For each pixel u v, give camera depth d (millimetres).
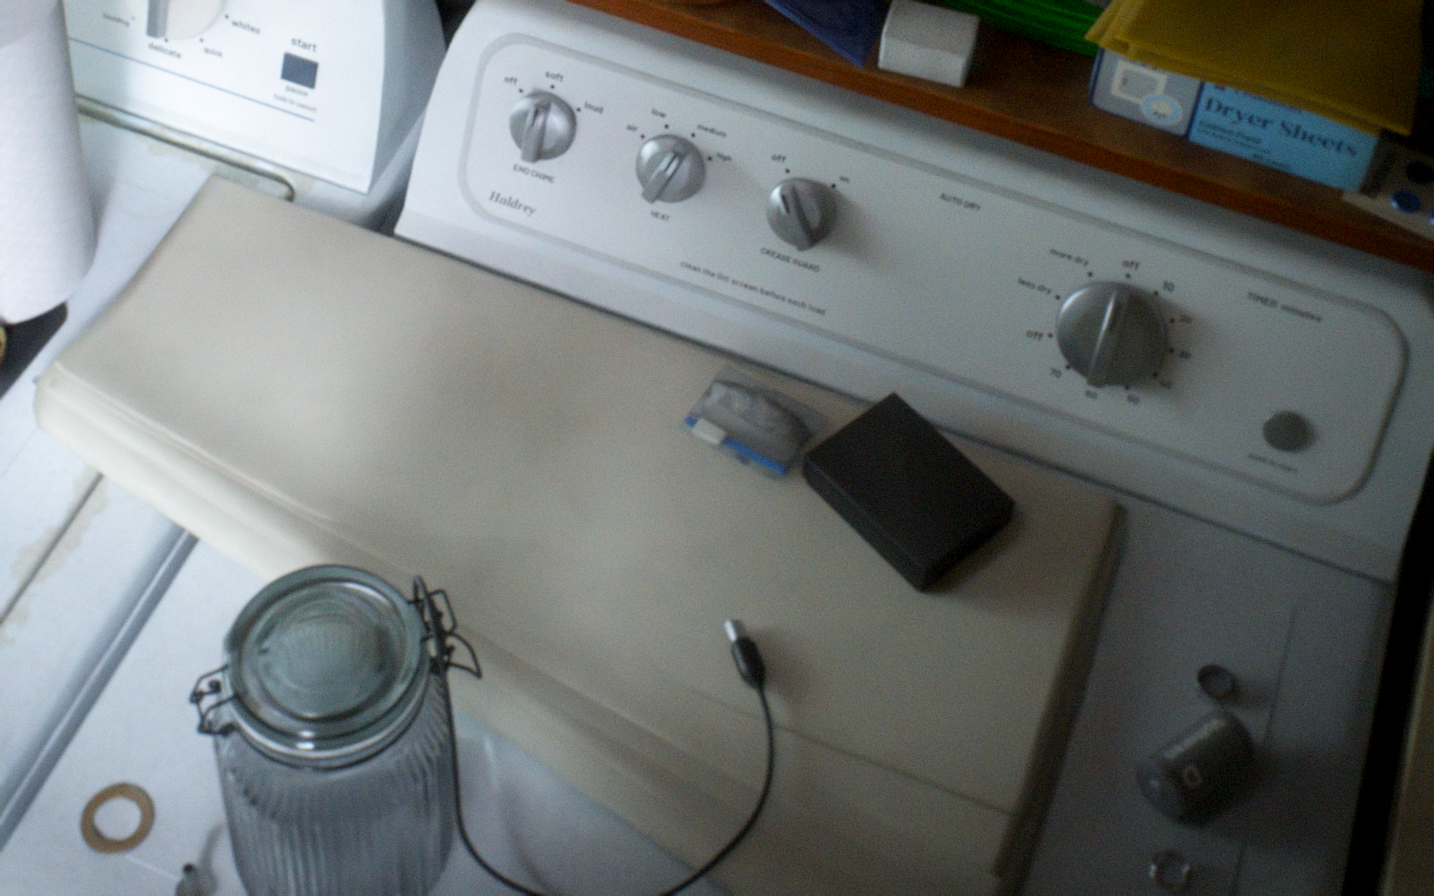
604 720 1274
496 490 1387
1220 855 1252
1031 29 1372
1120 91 1327
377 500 1376
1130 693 1321
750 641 1309
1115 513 1398
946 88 1354
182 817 1245
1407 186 1310
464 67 1504
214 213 1536
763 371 1478
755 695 1296
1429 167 1319
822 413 1438
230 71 1581
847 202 1439
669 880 1230
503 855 1236
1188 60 1279
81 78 1625
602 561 1356
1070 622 1335
